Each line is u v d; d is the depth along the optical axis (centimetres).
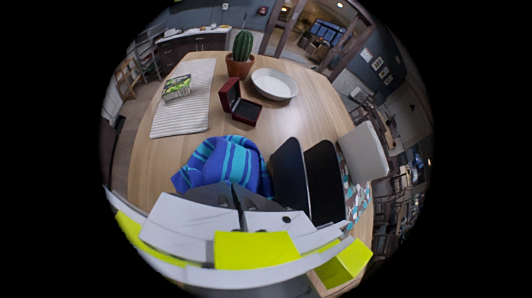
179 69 27.3
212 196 6.2
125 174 55.5
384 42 76.2
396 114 220.2
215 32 88.3
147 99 101.2
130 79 77.0
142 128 16.7
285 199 16.6
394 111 228.1
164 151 17.5
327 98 43.4
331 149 16.6
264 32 130.3
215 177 13.6
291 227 5.0
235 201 7.8
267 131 26.7
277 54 188.1
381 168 18.3
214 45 108.9
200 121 22.5
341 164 29.2
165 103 21.1
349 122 41.9
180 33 70.9
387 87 207.8
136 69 78.8
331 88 50.8
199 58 32.8
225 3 64.5
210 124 23.3
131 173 11.9
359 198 26.3
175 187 15.7
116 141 56.9
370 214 25.6
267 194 19.1
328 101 42.5
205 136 21.8
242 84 31.3
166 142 18.3
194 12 60.7
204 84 27.2
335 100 45.7
